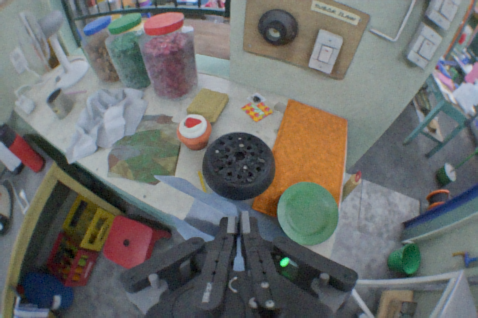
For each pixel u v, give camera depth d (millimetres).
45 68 645
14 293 298
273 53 445
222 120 495
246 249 111
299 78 492
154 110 504
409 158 1604
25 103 485
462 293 212
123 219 969
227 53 660
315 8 315
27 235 455
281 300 65
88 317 778
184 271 112
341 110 519
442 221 811
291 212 376
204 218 290
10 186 479
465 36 1893
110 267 1013
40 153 582
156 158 424
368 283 687
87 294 872
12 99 497
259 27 384
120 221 961
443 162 1616
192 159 434
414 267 917
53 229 940
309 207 382
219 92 548
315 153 455
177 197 388
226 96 508
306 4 315
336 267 89
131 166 407
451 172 1344
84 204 1212
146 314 60
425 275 814
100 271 984
